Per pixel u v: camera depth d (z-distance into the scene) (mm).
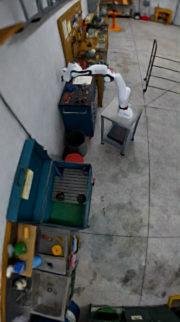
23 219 1410
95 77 2282
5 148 1106
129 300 1878
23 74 1167
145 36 4669
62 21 1580
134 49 4197
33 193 1623
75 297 1947
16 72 1058
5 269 1032
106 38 2976
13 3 675
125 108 1953
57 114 2241
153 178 2601
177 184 2530
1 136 1037
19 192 1202
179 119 3035
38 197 1668
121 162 2743
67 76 1717
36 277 1428
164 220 2327
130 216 2397
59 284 1475
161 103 3217
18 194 1196
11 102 1090
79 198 1784
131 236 2285
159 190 2517
